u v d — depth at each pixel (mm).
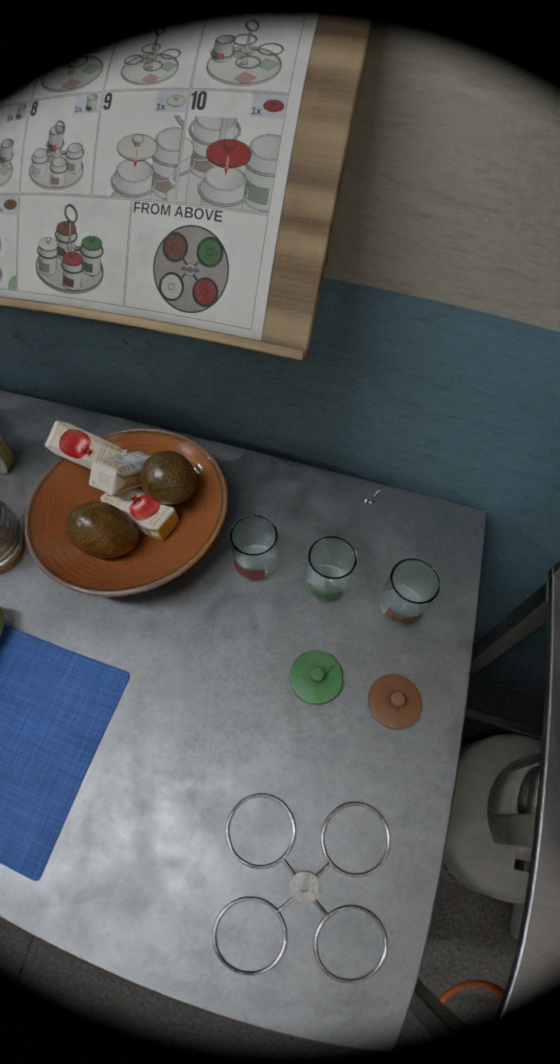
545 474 631
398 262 458
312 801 490
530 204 372
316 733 528
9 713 524
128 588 543
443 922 1026
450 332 505
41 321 673
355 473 755
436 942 1001
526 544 771
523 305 452
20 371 791
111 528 566
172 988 388
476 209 392
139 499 622
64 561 580
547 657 540
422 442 656
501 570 857
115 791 487
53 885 433
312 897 437
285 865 453
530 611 629
